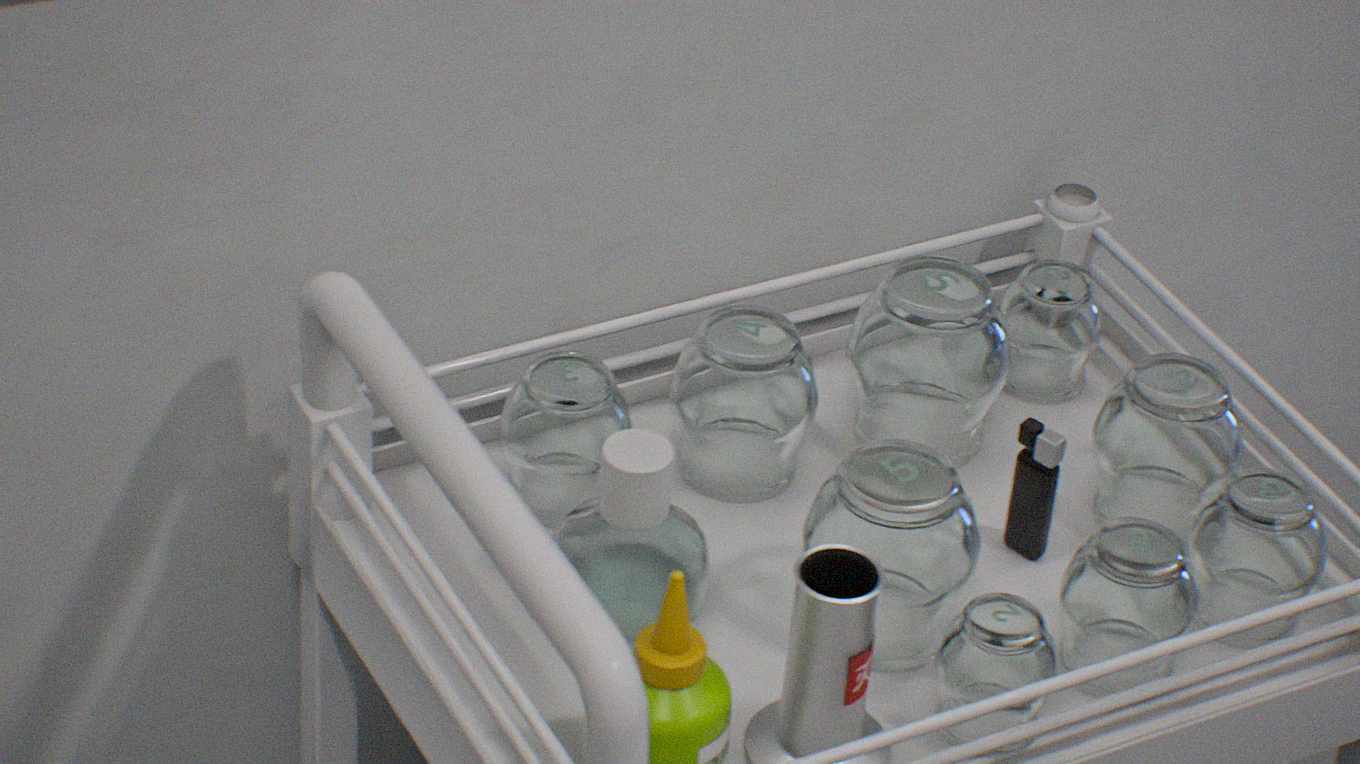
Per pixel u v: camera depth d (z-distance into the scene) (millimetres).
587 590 1392
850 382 1778
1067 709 1519
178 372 1641
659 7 1645
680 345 1729
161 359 1631
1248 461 1735
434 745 1560
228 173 1584
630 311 1758
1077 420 1765
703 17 1662
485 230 1678
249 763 1826
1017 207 1847
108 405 1633
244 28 1539
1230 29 1842
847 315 1835
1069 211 1794
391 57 1588
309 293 1566
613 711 1360
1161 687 1537
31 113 1513
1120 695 1529
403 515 1661
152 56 1525
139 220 1576
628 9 1637
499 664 1479
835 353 1799
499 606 1609
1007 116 1802
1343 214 1979
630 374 1785
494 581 1624
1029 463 1635
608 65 1652
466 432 1470
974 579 1651
